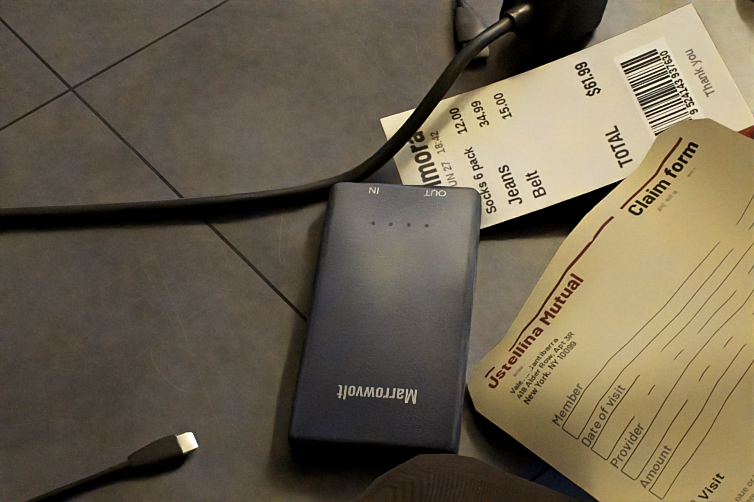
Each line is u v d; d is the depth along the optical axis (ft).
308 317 2.247
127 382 2.234
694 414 2.017
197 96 2.567
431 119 2.523
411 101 2.564
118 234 2.394
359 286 2.271
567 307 2.192
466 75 2.600
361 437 2.117
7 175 2.462
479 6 2.699
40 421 2.194
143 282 2.340
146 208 2.395
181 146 2.501
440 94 2.453
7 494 2.124
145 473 2.146
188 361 2.256
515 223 2.413
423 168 2.469
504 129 2.485
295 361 2.258
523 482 1.918
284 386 2.232
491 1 2.706
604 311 2.159
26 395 2.219
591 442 2.075
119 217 2.403
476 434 2.187
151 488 2.132
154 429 2.188
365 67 2.609
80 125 2.526
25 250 2.374
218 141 2.508
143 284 2.337
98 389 2.226
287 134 2.519
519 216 2.389
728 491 1.935
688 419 2.019
